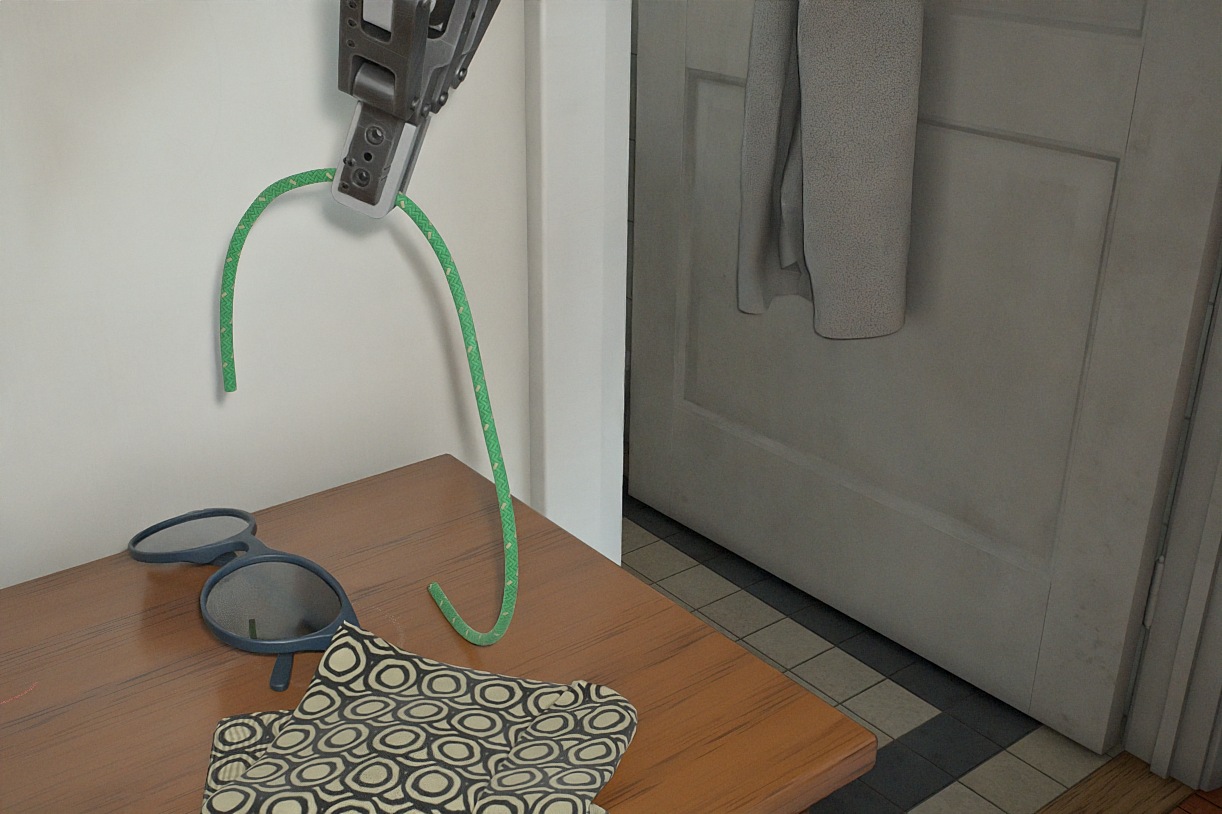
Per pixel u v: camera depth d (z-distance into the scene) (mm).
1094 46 1466
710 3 1899
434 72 436
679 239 2080
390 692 488
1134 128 1454
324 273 637
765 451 2050
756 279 1780
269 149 598
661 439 2243
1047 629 1719
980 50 1578
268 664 517
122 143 556
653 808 444
